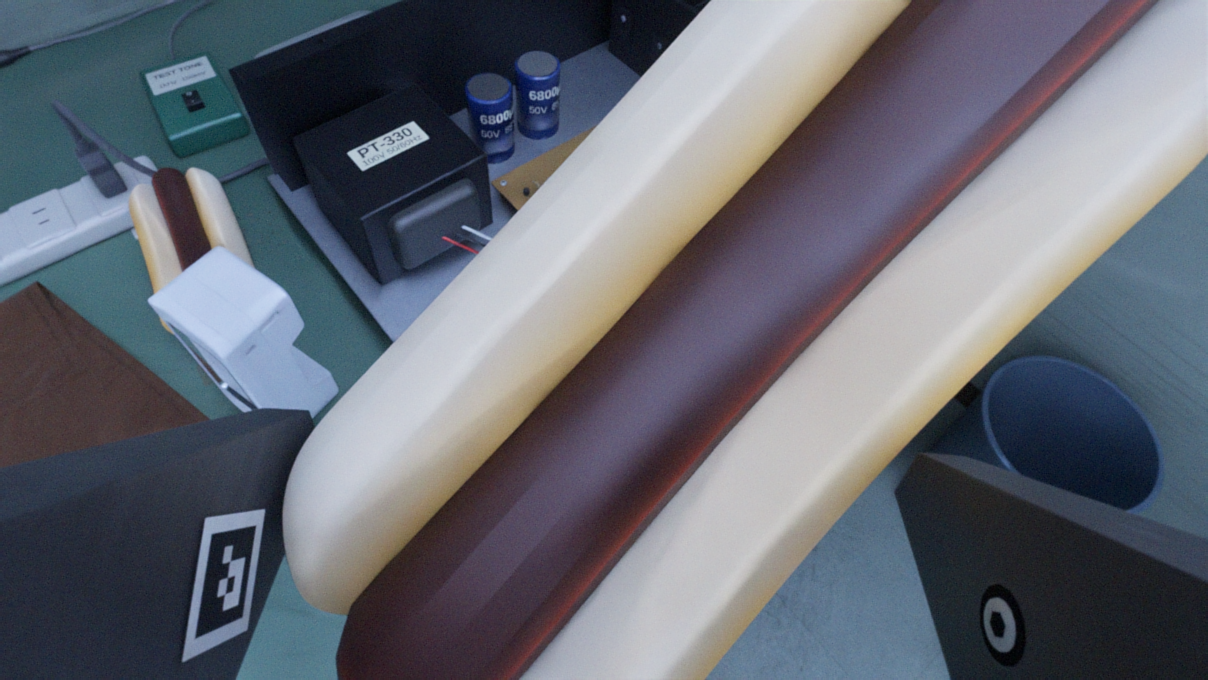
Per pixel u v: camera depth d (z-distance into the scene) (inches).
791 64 3.43
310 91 18.96
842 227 3.49
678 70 3.55
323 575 3.31
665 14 21.84
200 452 2.82
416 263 18.66
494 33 21.78
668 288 3.64
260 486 3.37
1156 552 2.29
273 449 3.49
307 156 17.97
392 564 3.55
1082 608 2.52
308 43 17.80
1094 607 2.46
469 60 21.87
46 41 25.63
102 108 23.47
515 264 3.49
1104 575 2.43
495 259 3.61
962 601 3.31
